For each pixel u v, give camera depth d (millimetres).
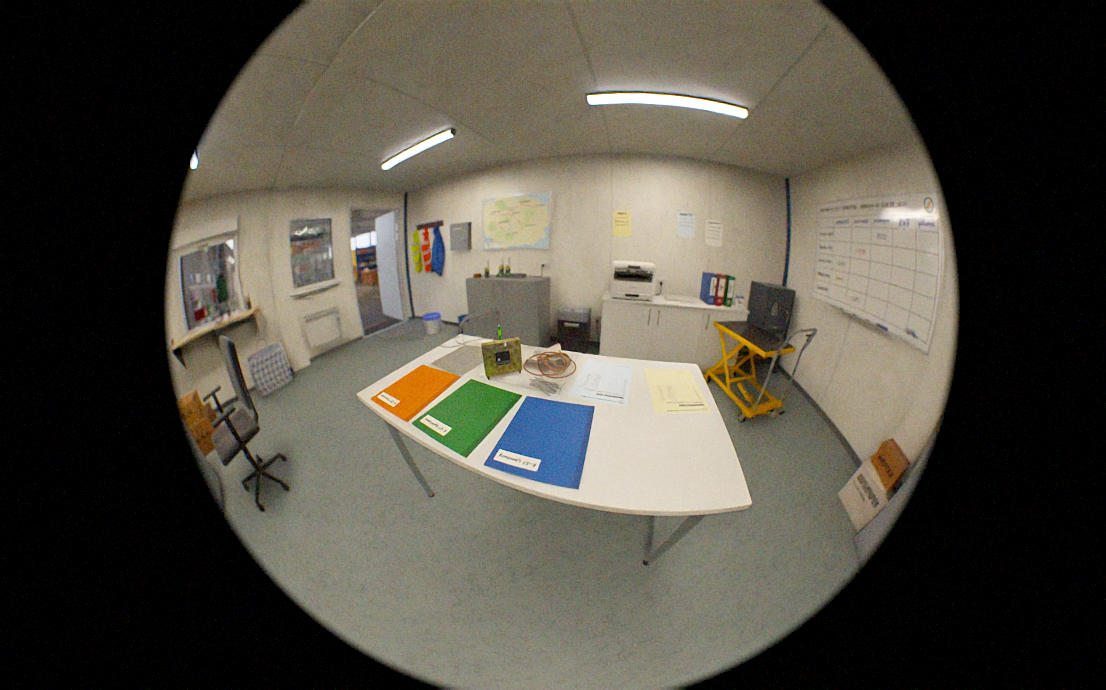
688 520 390
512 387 791
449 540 603
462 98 1076
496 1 318
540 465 461
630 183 2273
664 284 2449
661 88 950
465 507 816
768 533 409
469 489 935
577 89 1093
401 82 699
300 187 1297
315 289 1804
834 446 631
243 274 711
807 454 739
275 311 1235
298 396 1136
